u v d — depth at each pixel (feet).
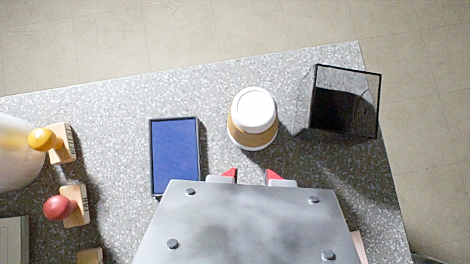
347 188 1.324
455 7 4.592
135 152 1.319
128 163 1.311
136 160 1.314
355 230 1.295
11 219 1.212
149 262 0.490
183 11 4.443
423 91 4.376
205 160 1.323
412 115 4.317
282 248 0.530
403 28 4.513
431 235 4.075
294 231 0.570
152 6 4.440
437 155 4.242
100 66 4.282
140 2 4.444
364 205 1.315
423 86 4.387
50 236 1.257
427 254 4.037
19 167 1.156
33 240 1.253
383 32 4.493
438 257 4.035
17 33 4.317
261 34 4.427
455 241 4.073
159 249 0.516
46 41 4.313
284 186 0.735
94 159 1.309
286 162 1.333
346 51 1.418
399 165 4.204
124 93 1.356
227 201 0.646
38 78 4.230
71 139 1.289
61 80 4.235
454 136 4.290
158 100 1.356
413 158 4.224
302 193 0.683
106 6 4.419
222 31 4.415
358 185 1.327
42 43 4.307
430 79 4.407
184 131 1.308
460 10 4.587
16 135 1.137
